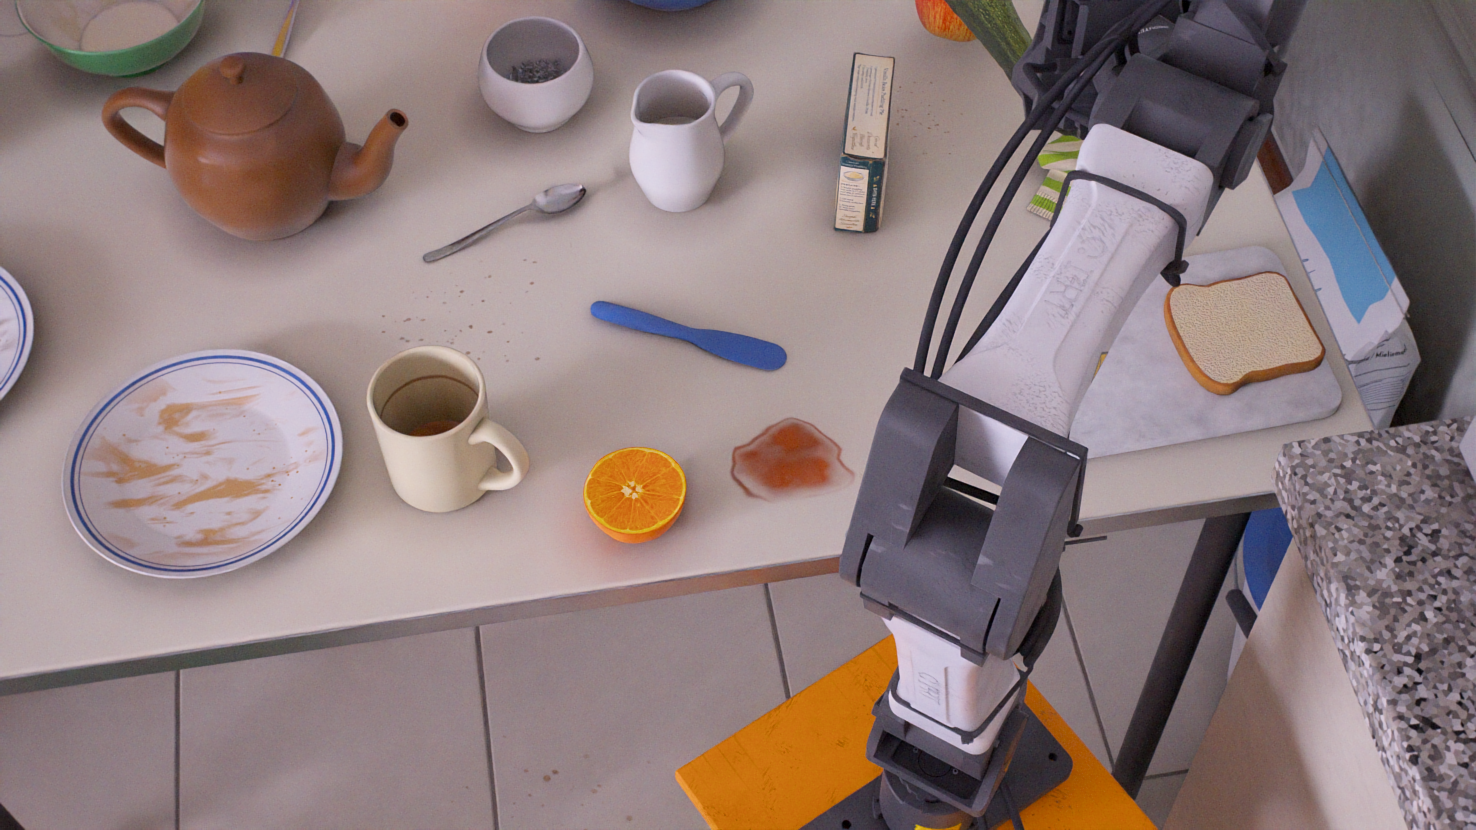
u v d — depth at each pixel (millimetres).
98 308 1441
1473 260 2005
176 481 1344
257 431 1370
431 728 2063
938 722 1081
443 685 2093
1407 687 1091
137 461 1353
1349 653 1129
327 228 1490
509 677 2100
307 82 1432
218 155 1390
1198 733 2072
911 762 1176
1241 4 973
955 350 1429
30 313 1413
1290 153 2444
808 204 1512
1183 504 1354
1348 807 1236
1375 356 1970
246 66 1412
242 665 2104
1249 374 1391
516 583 1307
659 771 2037
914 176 1531
